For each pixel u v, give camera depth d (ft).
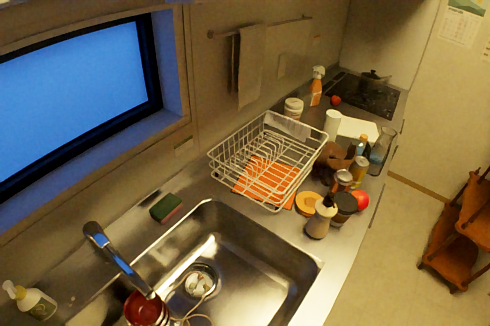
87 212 1.970
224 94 2.940
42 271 1.729
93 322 1.872
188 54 2.199
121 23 1.814
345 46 6.046
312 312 1.821
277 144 3.550
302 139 3.398
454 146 5.441
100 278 1.940
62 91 1.746
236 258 2.850
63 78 1.707
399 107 4.791
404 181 6.936
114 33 1.899
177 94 2.375
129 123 2.370
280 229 2.465
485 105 4.464
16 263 1.492
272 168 3.148
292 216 2.594
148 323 1.921
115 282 1.969
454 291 4.112
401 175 6.919
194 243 2.883
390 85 5.765
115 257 1.573
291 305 2.371
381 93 5.244
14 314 1.524
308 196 2.733
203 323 2.248
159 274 2.512
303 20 3.748
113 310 2.062
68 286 1.833
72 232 1.896
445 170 5.901
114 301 2.034
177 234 2.519
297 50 4.044
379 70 5.818
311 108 4.437
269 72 3.591
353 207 2.278
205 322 2.257
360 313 4.136
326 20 4.551
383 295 4.384
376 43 5.494
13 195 1.595
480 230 3.593
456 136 5.292
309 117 4.181
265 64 3.399
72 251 1.943
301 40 4.006
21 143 1.606
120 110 2.326
